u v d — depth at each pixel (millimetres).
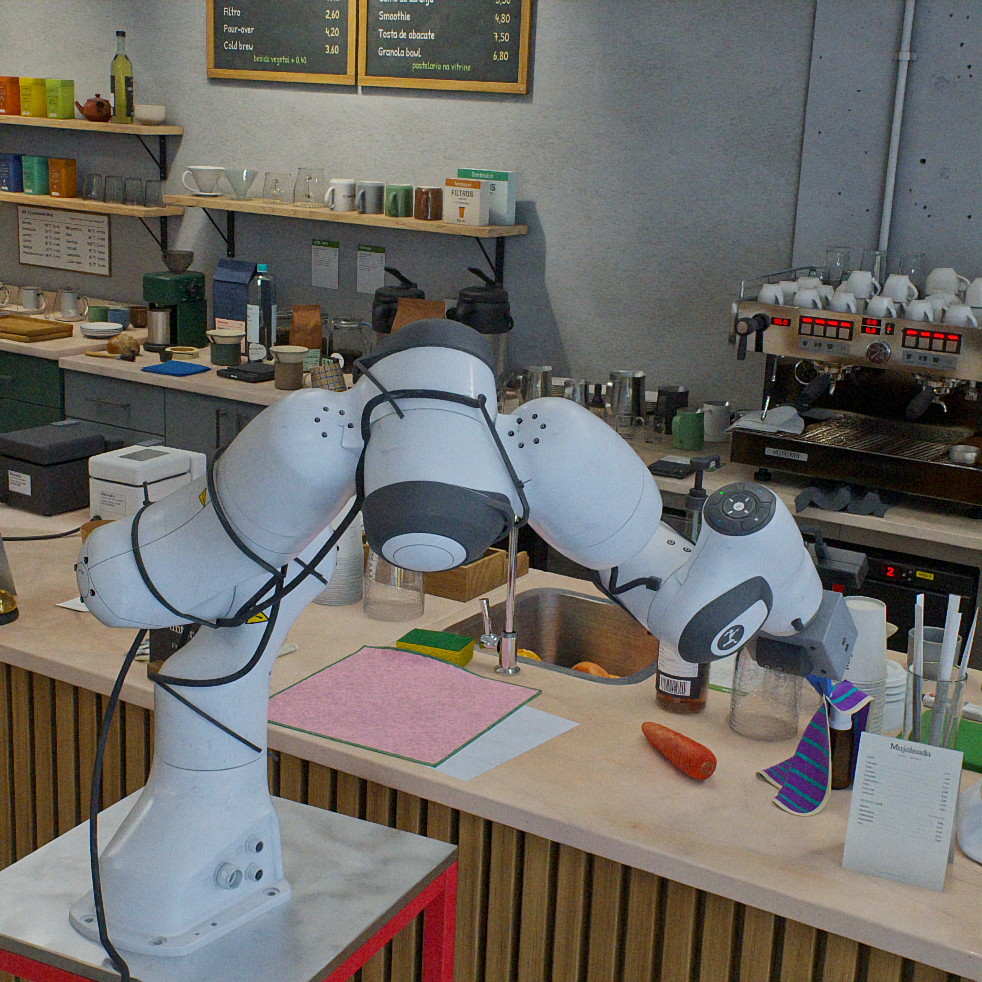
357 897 1581
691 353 4387
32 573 2550
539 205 4555
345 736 1969
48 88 5325
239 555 1388
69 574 2552
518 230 4546
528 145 4537
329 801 2013
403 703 2080
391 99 4758
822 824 1797
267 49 4958
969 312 3349
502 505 1257
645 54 4291
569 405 1296
